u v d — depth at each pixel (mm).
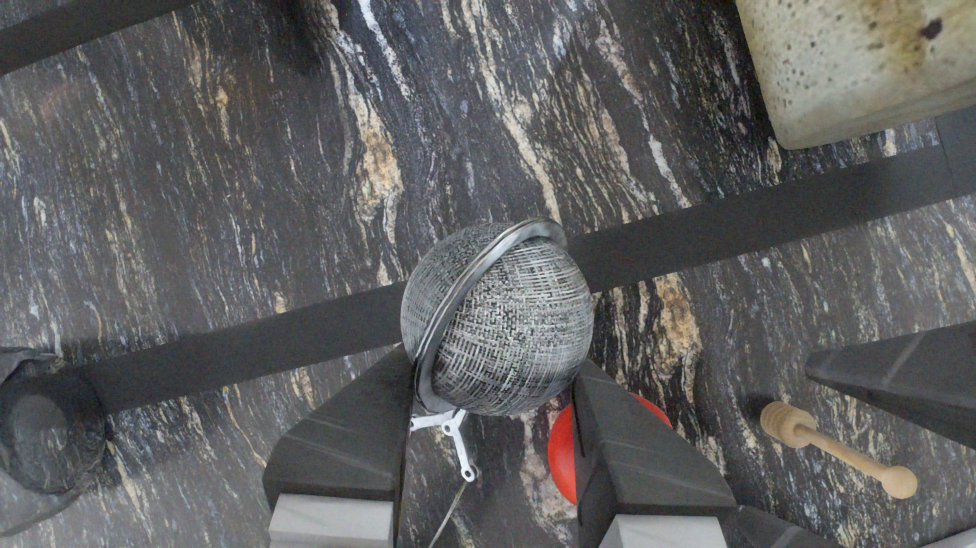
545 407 296
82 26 315
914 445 285
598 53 298
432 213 301
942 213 286
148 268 310
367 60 305
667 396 293
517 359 114
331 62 306
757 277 291
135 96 312
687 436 292
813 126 216
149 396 309
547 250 123
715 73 294
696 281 293
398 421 119
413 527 299
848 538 286
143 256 310
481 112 301
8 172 317
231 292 307
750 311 291
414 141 302
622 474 111
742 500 290
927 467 284
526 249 120
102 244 312
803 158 291
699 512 107
